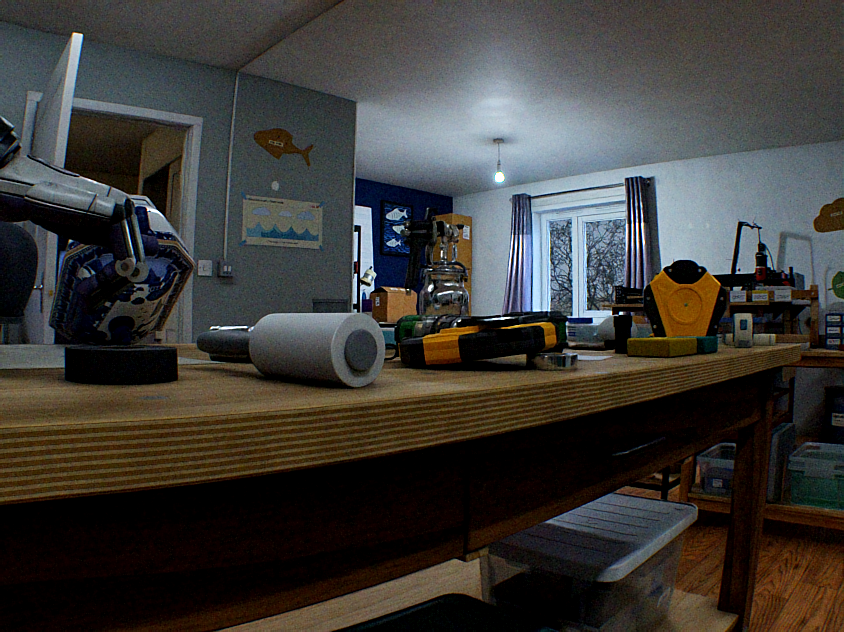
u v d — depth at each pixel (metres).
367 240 6.240
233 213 3.357
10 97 2.437
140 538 0.312
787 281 3.424
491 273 6.763
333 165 3.843
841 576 1.739
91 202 0.343
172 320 3.827
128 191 5.659
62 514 0.281
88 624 0.285
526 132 4.620
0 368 0.449
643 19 2.620
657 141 4.631
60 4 2.303
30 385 0.352
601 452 0.630
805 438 4.122
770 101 3.458
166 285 0.903
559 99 3.853
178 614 0.324
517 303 6.220
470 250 6.912
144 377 0.398
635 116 4.077
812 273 4.242
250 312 3.436
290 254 3.625
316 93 3.741
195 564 0.336
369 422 0.354
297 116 3.646
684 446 0.830
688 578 1.891
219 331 0.534
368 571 0.429
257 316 3.468
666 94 3.590
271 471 0.309
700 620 1.139
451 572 1.517
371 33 2.933
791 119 3.729
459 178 6.240
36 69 2.514
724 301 1.081
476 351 0.571
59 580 0.276
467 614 0.937
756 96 3.411
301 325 0.433
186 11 2.536
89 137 4.321
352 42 3.037
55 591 0.274
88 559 0.289
